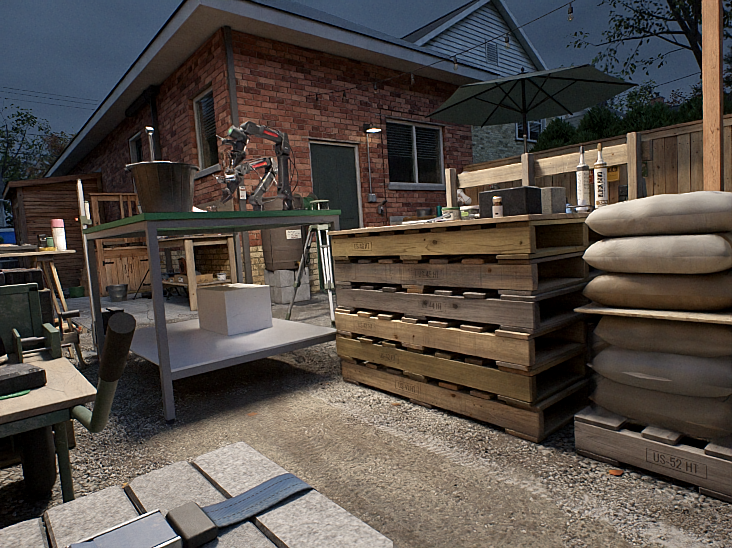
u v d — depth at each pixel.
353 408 1.999
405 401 2.050
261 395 2.246
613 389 1.444
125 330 0.619
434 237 1.815
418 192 7.678
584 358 1.794
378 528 1.168
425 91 7.748
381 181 7.145
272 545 0.318
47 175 15.151
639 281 1.363
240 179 2.992
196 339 2.554
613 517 1.152
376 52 6.529
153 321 4.804
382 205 7.166
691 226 1.270
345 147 6.799
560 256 1.653
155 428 1.924
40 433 1.356
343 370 2.386
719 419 1.220
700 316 1.229
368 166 6.971
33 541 0.340
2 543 0.340
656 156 6.063
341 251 2.284
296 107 6.151
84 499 0.393
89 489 1.455
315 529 0.332
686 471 1.248
